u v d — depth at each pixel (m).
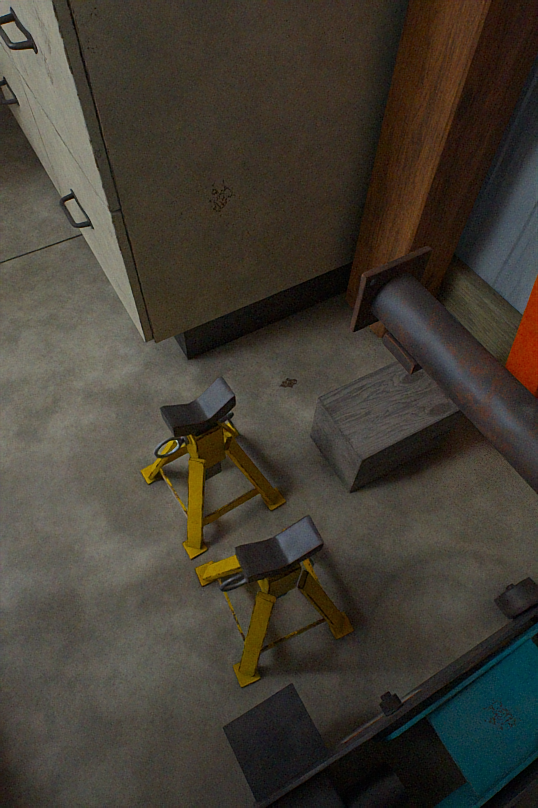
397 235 0.945
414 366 0.734
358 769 0.740
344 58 0.755
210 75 0.677
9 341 1.144
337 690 0.791
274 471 0.981
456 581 0.876
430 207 0.872
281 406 1.056
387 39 0.766
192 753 0.750
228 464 0.989
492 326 1.024
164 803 0.719
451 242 0.991
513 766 0.636
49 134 0.964
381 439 0.857
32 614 0.848
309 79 0.753
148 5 0.582
